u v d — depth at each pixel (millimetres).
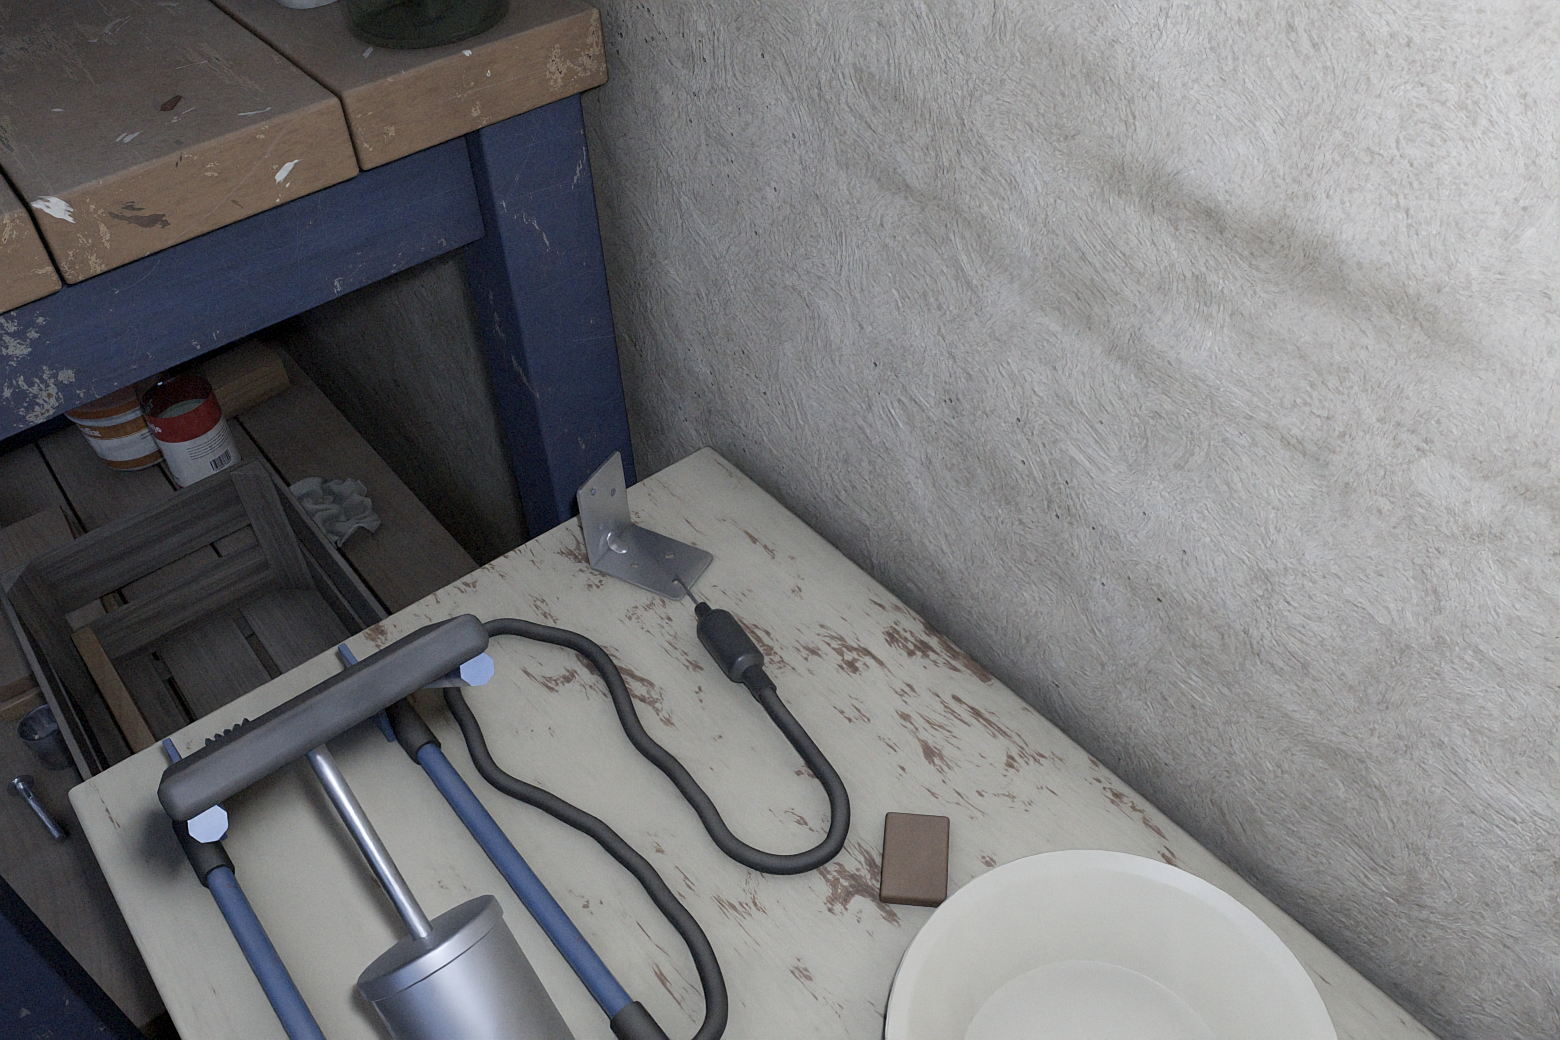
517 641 682
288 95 591
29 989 776
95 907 1037
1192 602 524
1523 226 342
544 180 710
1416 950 511
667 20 631
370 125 607
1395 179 366
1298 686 497
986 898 516
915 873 563
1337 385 416
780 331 686
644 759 623
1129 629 566
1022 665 650
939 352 582
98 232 548
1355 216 382
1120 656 581
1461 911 481
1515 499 383
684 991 534
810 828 591
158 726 1163
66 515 1369
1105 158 450
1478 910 473
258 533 1233
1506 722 424
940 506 642
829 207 597
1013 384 551
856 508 711
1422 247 369
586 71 669
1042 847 579
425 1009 424
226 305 647
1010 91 471
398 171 670
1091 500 546
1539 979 464
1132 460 513
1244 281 427
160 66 624
